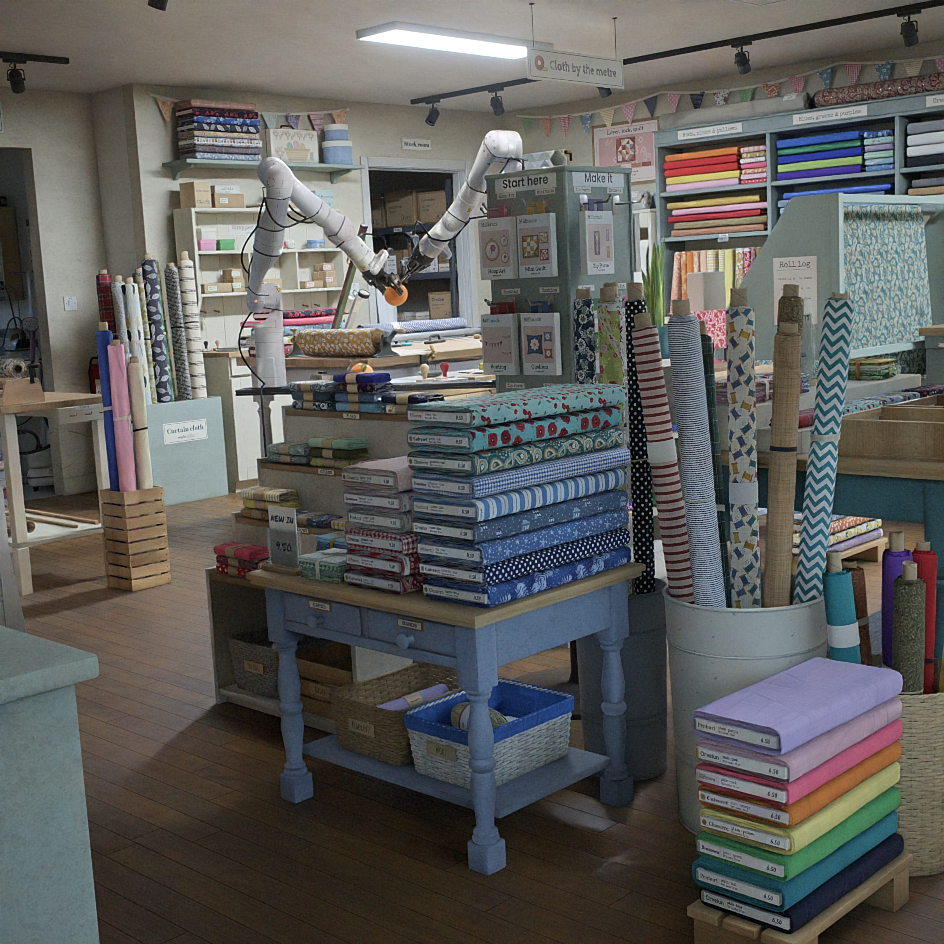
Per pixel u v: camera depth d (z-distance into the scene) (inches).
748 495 110.35
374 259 170.39
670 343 103.61
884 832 96.95
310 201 161.77
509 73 328.96
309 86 333.62
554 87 357.14
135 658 176.76
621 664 118.47
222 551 150.91
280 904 103.73
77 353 328.94
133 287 299.37
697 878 91.78
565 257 137.74
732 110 337.46
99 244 331.44
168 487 304.52
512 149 156.88
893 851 97.54
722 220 344.66
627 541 116.54
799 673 97.84
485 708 105.76
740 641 106.64
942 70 309.16
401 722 118.19
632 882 104.44
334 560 115.52
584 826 115.52
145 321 308.79
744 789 88.21
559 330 137.87
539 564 107.97
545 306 138.30
